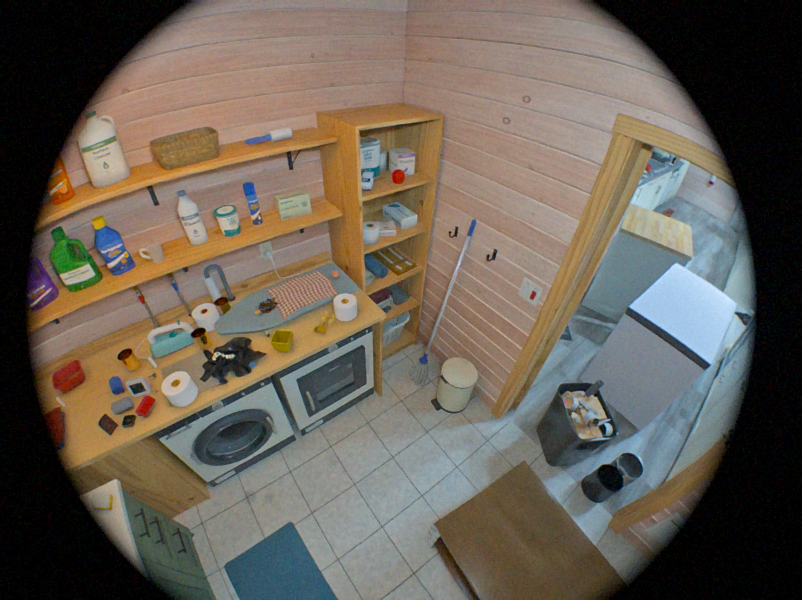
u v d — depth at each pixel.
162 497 1.561
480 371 2.279
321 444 2.138
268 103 1.417
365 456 2.088
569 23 0.965
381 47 1.560
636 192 3.795
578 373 2.614
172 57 1.075
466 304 2.113
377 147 1.668
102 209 1.228
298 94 1.472
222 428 1.547
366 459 2.073
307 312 1.679
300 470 2.003
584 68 1.010
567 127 1.162
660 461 2.024
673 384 1.864
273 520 1.772
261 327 1.572
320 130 1.550
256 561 1.598
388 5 1.439
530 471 1.608
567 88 1.094
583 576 1.224
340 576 1.577
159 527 1.207
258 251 1.838
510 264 1.684
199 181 1.432
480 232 1.768
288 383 1.738
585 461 2.060
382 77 1.667
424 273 2.275
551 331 1.718
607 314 3.123
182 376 1.321
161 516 1.369
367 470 2.020
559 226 1.370
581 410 1.838
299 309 1.674
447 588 1.542
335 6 1.312
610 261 2.843
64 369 1.343
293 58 1.359
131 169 1.189
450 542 1.365
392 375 2.569
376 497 1.899
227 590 1.470
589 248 1.308
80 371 1.333
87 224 1.218
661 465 2.001
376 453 2.105
